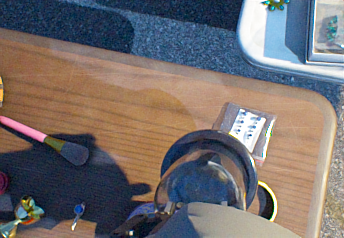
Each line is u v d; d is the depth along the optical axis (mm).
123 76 805
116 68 809
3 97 815
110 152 780
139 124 785
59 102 805
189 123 778
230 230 169
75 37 1627
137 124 786
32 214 763
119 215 757
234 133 756
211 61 1569
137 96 796
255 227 177
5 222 744
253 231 172
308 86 1524
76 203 767
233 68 1557
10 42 835
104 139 785
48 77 816
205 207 189
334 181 1457
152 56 1590
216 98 783
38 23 1649
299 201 739
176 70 799
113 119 791
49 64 821
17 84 818
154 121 784
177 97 789
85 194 769
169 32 1602
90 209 763
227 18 1595
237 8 1599
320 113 764
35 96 811
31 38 834
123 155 777
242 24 807
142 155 774
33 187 778
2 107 811
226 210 189
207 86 789
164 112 786
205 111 780
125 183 767
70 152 754
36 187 778
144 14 1624
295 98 772
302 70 789
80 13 1644
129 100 795
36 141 794
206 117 778
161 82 797
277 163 753
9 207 775
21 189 779
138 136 781
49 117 801
